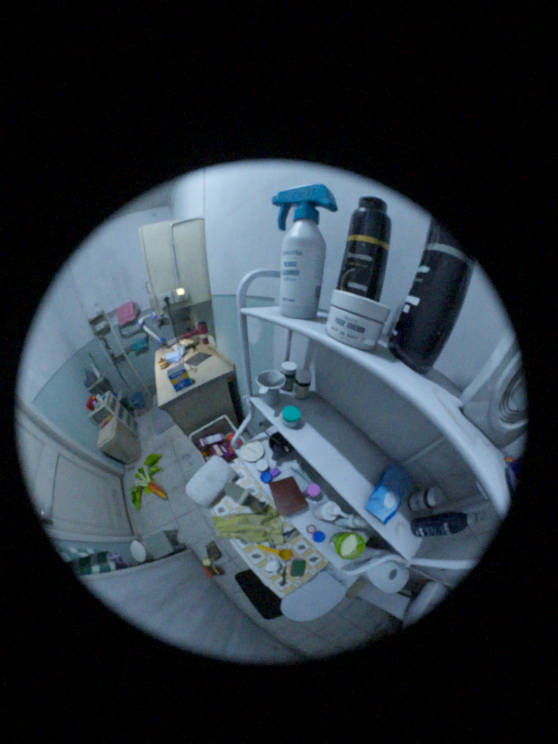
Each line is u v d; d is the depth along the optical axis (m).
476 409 0.053
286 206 0.060
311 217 0.062
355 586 0.466
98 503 0.560
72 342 0.571
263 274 0.195
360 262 0.097
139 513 0.905
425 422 0.199
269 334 0.501
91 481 0.611
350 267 0.111
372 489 0.251
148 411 1.814
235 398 1.390
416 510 0.183
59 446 0.351
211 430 1.254
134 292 0.899
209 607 0.323
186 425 1.016
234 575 0.694
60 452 0.346
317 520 0.401
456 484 0.131
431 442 0.193
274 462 0.548
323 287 0.243
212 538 0.911
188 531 0.916
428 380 0.102
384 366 0.104
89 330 0.712
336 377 0.368
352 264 0.106
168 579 0.344
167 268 0.408
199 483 0.446
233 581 0.651
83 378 0.830
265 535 0.387
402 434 0.261
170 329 1.628
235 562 0.782
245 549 0.363
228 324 0.727
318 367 0.404
